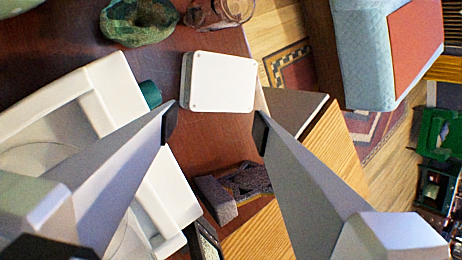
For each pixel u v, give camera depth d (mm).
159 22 227
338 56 1504
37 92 147
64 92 157
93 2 217
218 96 286
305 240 53
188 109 284
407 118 3206
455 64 2744
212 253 293
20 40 187
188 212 263
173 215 254
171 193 247
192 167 325
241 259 721
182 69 283
